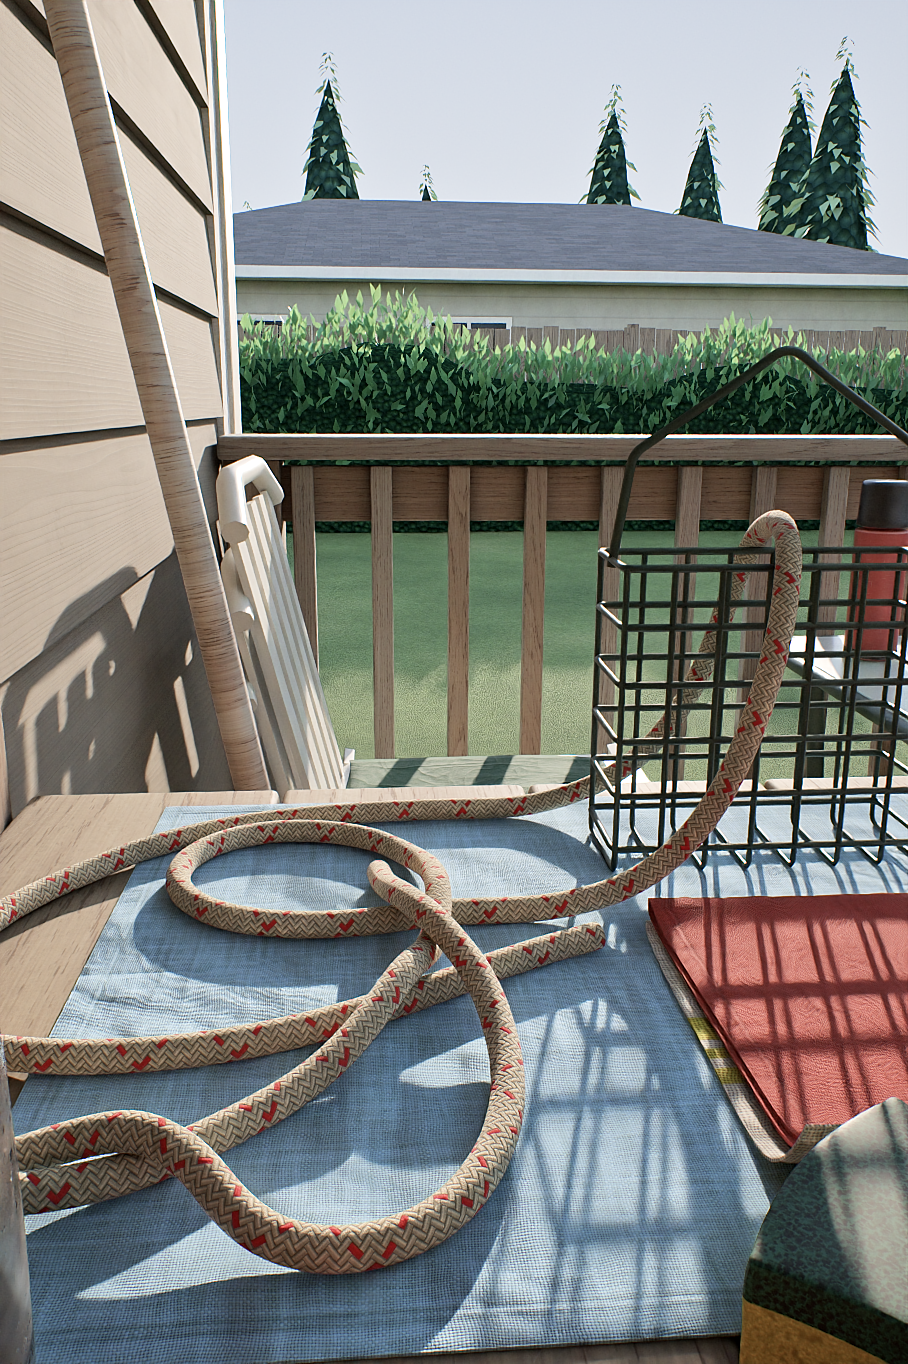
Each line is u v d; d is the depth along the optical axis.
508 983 0.356
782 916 0.392
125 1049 0.304
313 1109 0.292
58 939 0.385
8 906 0.392
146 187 1.195
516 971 0.357
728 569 0.409
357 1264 0.233
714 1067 0.309
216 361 1.703
